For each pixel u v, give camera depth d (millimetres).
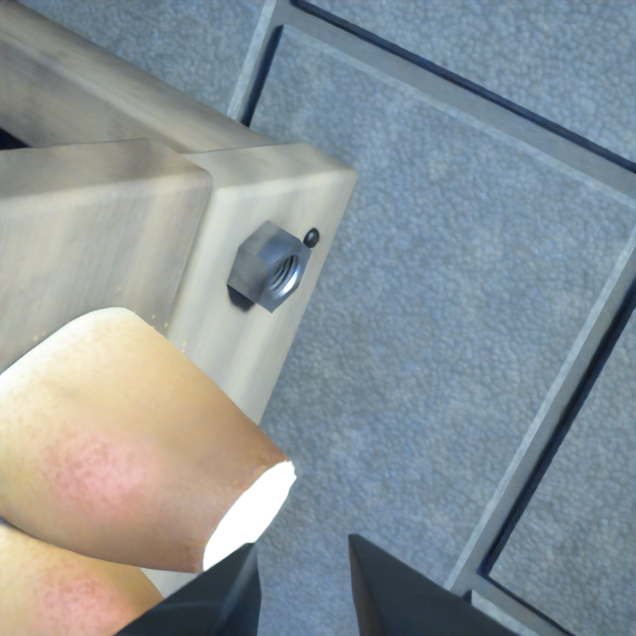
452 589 490
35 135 480
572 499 444
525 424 448
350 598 515
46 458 303
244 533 329
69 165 317
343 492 505
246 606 146
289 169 422
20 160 306
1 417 307
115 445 304
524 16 415
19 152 312
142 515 304
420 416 475
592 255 419
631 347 418
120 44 524
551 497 449
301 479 517
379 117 456
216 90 499
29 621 334
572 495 444
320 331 494
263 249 397
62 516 308
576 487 442
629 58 396
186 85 507
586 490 440
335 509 509
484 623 119
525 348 442
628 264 417
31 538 348
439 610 124
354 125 464
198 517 305
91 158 329
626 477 429
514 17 417
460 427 465
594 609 448
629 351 418
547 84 415
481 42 426
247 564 148
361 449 495
